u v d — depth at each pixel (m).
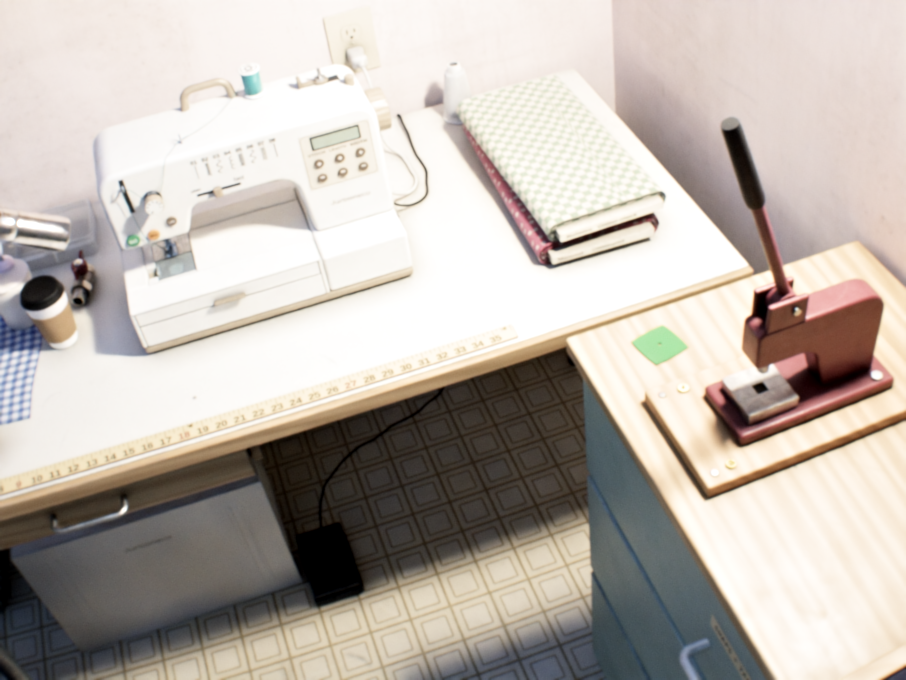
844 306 1.045
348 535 2.096
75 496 1.345
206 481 1.432
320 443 2.291
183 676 1.882
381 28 1.817
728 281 1.488
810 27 1.319
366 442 2.274
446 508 2.120
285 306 1.525
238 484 1.802
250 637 1.935
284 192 1.622
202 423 1.388
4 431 1.418
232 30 1.732
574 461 2.172
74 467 1.351
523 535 2.047
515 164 1.627
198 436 1.372
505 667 1.831
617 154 1.617
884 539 0.998
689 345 1.236
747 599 0.971
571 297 1.495
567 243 1.540
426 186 1.729
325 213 1.516
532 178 1.595
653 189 1.541
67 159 1.776
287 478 2.226
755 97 1.520
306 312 1.537
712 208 1.783
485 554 2.024
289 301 1.519
